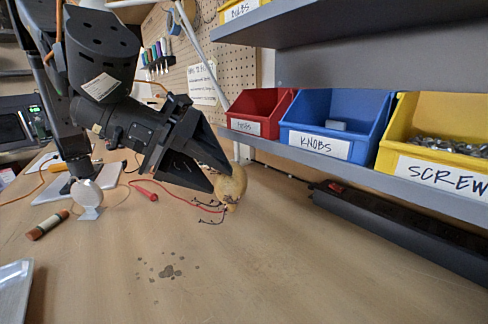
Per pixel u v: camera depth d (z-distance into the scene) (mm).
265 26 257
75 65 144
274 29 273
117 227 337
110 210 387
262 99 438
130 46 159
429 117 243
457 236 225
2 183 1427
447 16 195
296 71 419
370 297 201
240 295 217
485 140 203
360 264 244
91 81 154
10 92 1544
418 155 152
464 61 211
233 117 370
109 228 334
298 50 399
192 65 777
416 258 242
